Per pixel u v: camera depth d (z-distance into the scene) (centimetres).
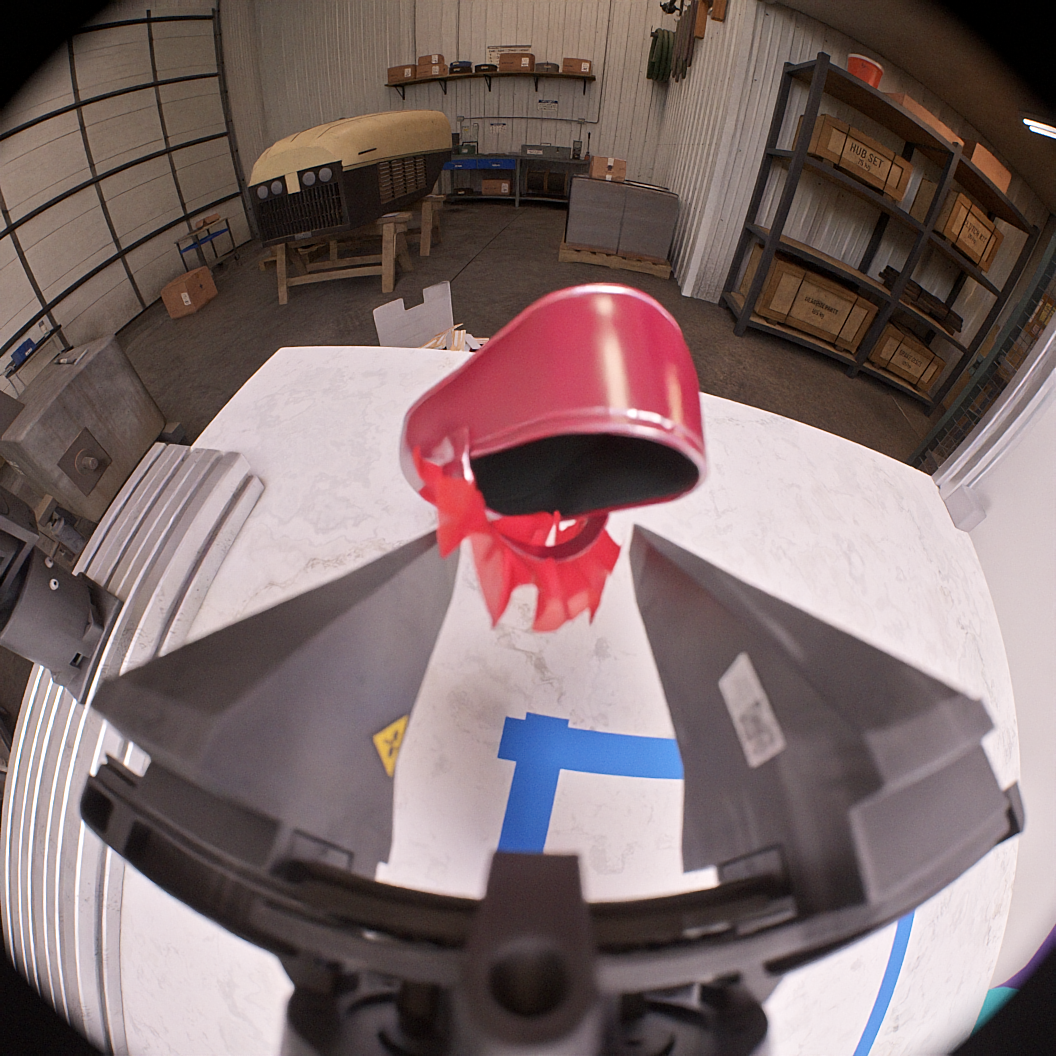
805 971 7.7
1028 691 13.0
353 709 5.1
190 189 276.1
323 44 216.6
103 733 10.2
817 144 106.5
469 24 222.0
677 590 6.7
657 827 14.2
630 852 13.5
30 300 124.0
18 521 7.0
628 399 6.0
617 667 18.8
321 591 5.5
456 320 214.5
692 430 6.2
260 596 19.7
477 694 17.8
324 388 30.8
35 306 134.6
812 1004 5.9
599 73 285.3
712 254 232.4
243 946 8.2
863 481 28.0
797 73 81.3
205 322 243.9
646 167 407.6
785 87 97.4
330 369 32.6
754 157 156.1
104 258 203.5
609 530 23.5
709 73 143.1
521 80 309.3
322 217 176.8
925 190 100.7
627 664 18.9
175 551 16.5
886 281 169.9
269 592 19.9
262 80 245.1
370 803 5.5
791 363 221.1
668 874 12.7
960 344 154.8
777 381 202.4
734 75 106.5
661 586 7.4
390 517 23.3
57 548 80.6
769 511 25.1
